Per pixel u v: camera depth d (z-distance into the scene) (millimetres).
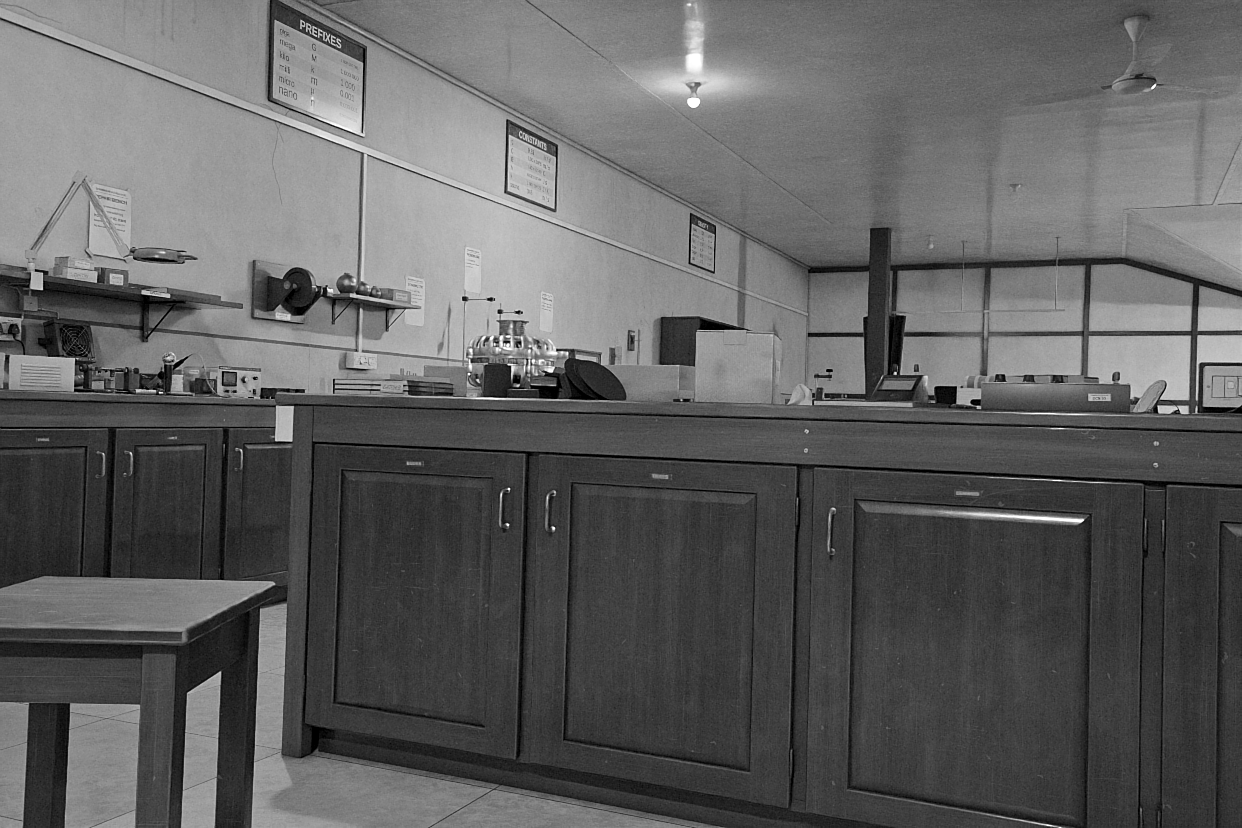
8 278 4146
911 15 5878
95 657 1227
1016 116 7748
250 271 5582
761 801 2239
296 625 2727
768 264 13876
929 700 2107
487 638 2513
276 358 5767
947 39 6232
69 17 4616
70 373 3878
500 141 7797
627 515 2369
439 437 2572
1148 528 1981
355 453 2665
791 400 2950
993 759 2059
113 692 1227
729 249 12465
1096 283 14176
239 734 1464
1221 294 13613
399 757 2675
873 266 12343
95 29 4731
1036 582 2034
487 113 7629
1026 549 2042
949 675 2093
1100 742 1988
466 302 7435
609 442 2394
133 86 4912
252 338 5605
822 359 15592
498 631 2494
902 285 15160
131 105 4903
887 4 5732
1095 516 1997
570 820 2353
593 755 2393
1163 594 1955
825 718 2188
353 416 2673
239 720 1464
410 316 6847
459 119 7308
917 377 2634
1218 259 11944
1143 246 12733
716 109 7748
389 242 6635
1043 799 2024
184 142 5178
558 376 2876
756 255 13405
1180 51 6365
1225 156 8767
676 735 2314
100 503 3891
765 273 13767
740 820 2324
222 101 5390
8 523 3576
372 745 2708
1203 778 1923
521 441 2483
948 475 2102
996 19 5913
